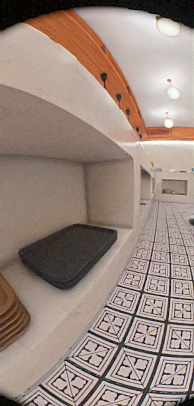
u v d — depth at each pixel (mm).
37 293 276
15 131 197
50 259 397
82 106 200
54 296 275
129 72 991
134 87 1369
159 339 245
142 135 3085
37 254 424
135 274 651
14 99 96
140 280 596
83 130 267
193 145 2853
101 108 270
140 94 1559
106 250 489
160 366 134
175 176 2878
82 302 278
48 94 122
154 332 282
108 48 531
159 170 3240
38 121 185
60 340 189
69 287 292
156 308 396
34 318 193
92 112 236
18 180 417
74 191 755
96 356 213
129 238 686
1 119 132
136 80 1166
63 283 287
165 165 3571
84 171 825
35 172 487
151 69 829
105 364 180
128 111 1746
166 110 1951
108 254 495
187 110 1675
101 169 763
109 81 1004
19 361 74
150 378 99
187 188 2783
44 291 289
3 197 368
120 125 417
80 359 198
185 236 1051
